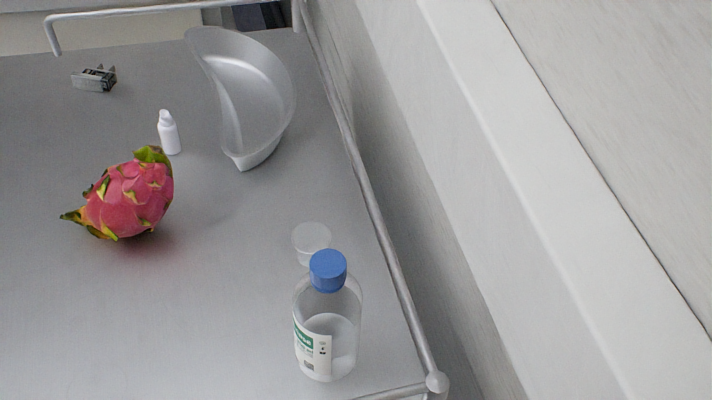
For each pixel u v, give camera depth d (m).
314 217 0.838
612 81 0.466
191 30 0.981
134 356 0.717
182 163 0.883
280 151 0.904
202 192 0.855
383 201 1.137
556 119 0.525
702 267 0.414
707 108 0.388
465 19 0.598
